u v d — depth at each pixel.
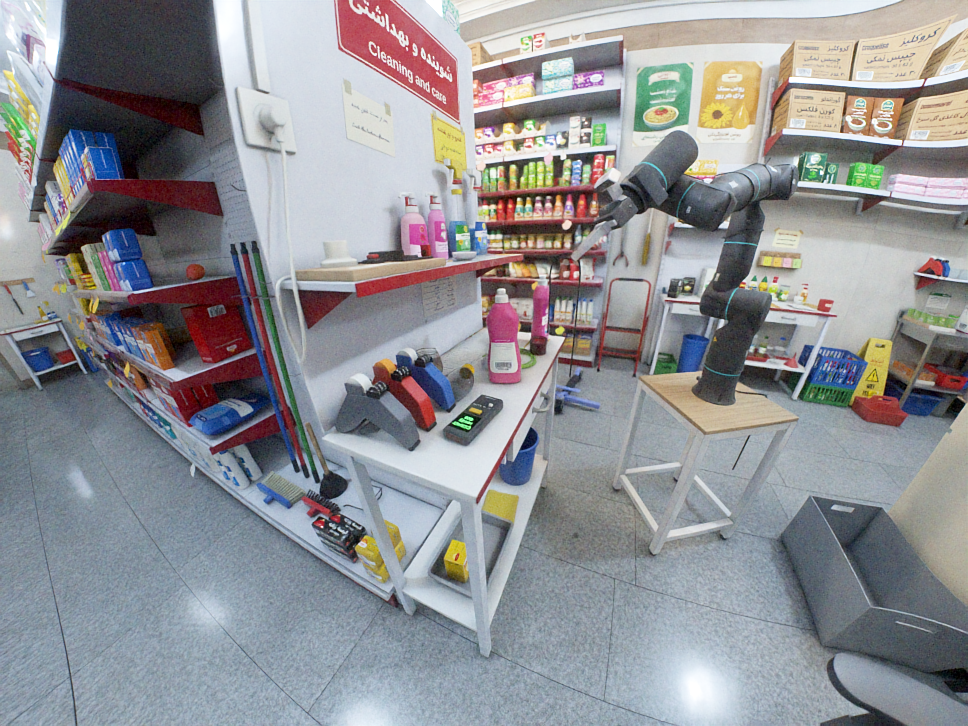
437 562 0.916
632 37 1.978
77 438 1.800
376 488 1.356
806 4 1.404
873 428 1.766
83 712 0.587
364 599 1.008
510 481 1.261
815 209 1.951
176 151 1.037
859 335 2.120
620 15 1.929
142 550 1.087
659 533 1.080
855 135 1.441
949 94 1.158
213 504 1.377
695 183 0.620
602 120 2.284
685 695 0.702
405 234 0.674
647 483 1.508
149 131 0.953
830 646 0.711
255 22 0.325
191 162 1.020
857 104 1.369
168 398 1.238
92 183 0.670
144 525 1.210
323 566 1.119
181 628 0.834
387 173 0.642
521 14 2.050
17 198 2.314
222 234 1.113
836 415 1.961
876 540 0.882
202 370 1.086
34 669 0.655
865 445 1.615
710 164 1.960
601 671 0.792
